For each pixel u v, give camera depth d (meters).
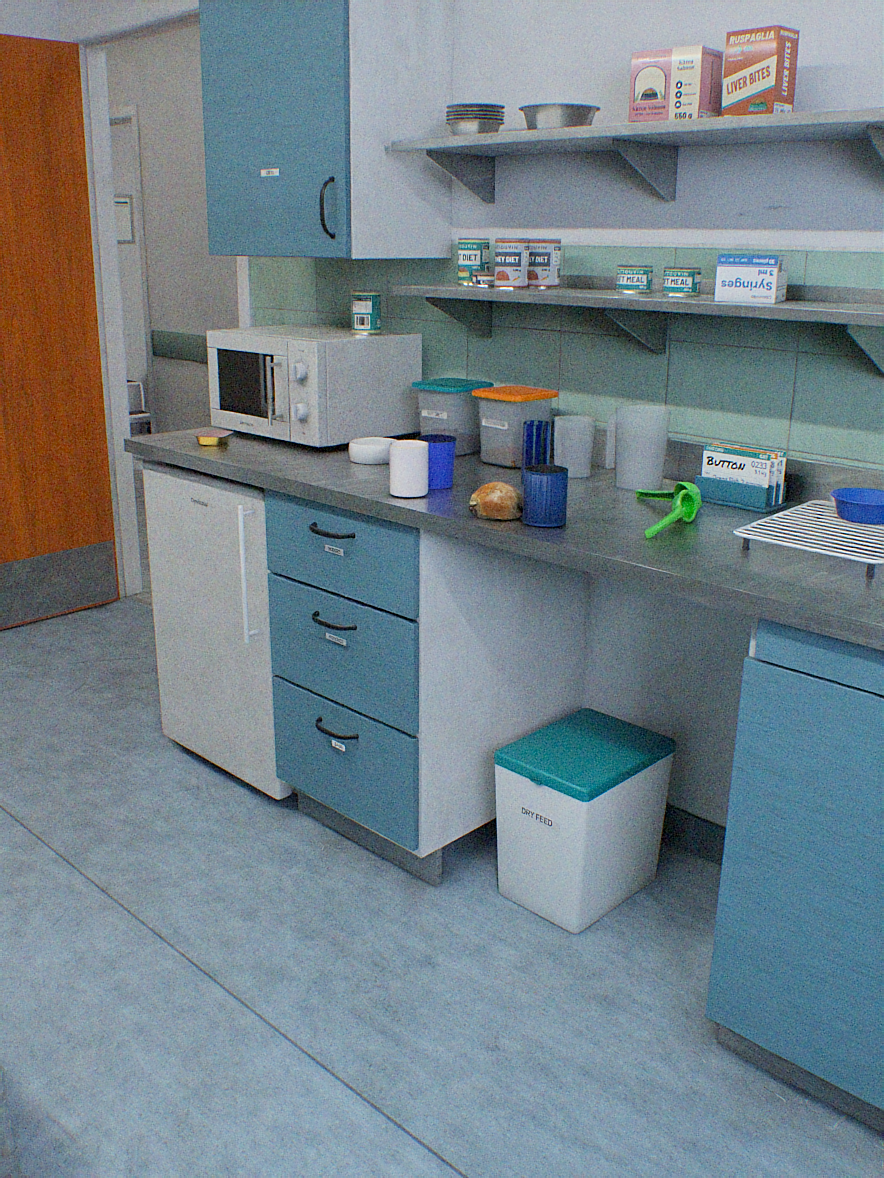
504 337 2.659
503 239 2.301
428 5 2.487
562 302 2.189
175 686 2.969
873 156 1.950
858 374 2.061
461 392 2.541
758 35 1.881
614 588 2.558
